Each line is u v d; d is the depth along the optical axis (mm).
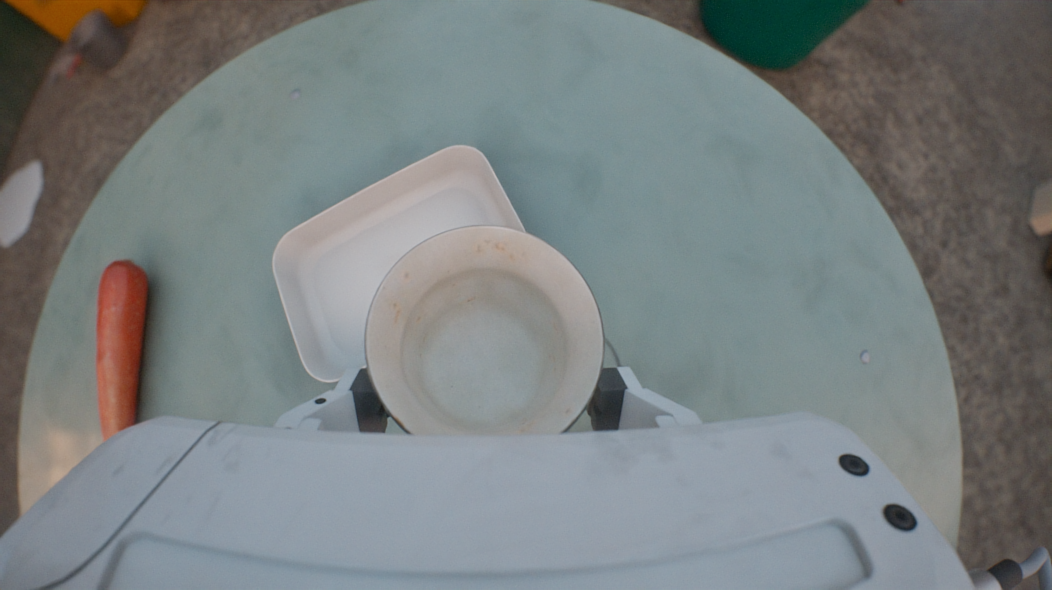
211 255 268
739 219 262
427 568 60
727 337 246
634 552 64
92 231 280
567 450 90
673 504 74
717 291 252
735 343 245
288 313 230
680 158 272
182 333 257
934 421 226
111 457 67
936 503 213
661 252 258
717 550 65
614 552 64
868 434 228
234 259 267
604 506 74
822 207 263
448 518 70
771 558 62
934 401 229
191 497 65
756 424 97
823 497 72
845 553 60
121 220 280
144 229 276
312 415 109
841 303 248
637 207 265
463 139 279
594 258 259
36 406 246
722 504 73
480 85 289
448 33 302
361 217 260
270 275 263
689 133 276
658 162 272
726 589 57
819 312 247
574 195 268
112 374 220
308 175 278
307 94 295
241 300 260
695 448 90
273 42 311
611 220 264
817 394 236
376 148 280
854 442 87
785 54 1308
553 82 288
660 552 64
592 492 78
